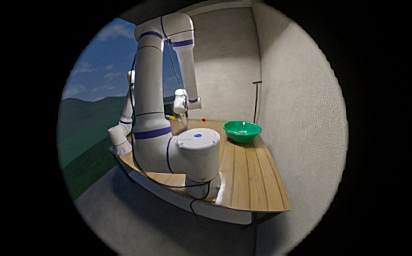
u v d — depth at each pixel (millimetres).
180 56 328
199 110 1548
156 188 919
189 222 703
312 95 222
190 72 421
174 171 279
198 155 243
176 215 776
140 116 247
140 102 236
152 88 244
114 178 1168
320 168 167
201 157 247
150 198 958
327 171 124
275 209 222
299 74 278
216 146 260
